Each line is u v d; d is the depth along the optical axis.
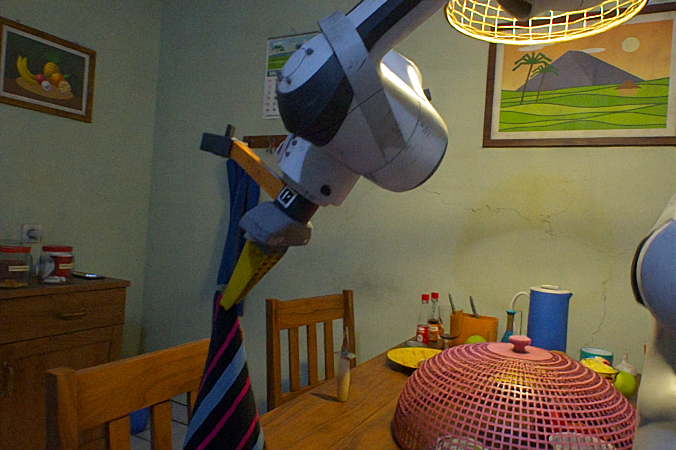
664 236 0.321
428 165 0.465
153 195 2.776
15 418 1.794
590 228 1.724
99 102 2.480
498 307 1.865
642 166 1.654
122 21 2.566
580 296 1.733
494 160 1.888
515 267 1.840
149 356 0.867
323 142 0.434
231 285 0.591
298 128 0.421
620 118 1.682
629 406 0.840
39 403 1.870
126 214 2.664
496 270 1.873
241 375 0.589
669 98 1.616
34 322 1.828
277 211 0.551
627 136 1.671
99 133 2.491
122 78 2.588
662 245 0.320
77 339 1.986
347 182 0.548
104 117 2.510
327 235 2.230
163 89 2.763
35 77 2.185
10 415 1.770
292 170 0.538
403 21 0.388
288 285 2.323
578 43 1.751
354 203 2.169
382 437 0.911
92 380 0.767
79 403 0.745
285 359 2.319
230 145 0.592
